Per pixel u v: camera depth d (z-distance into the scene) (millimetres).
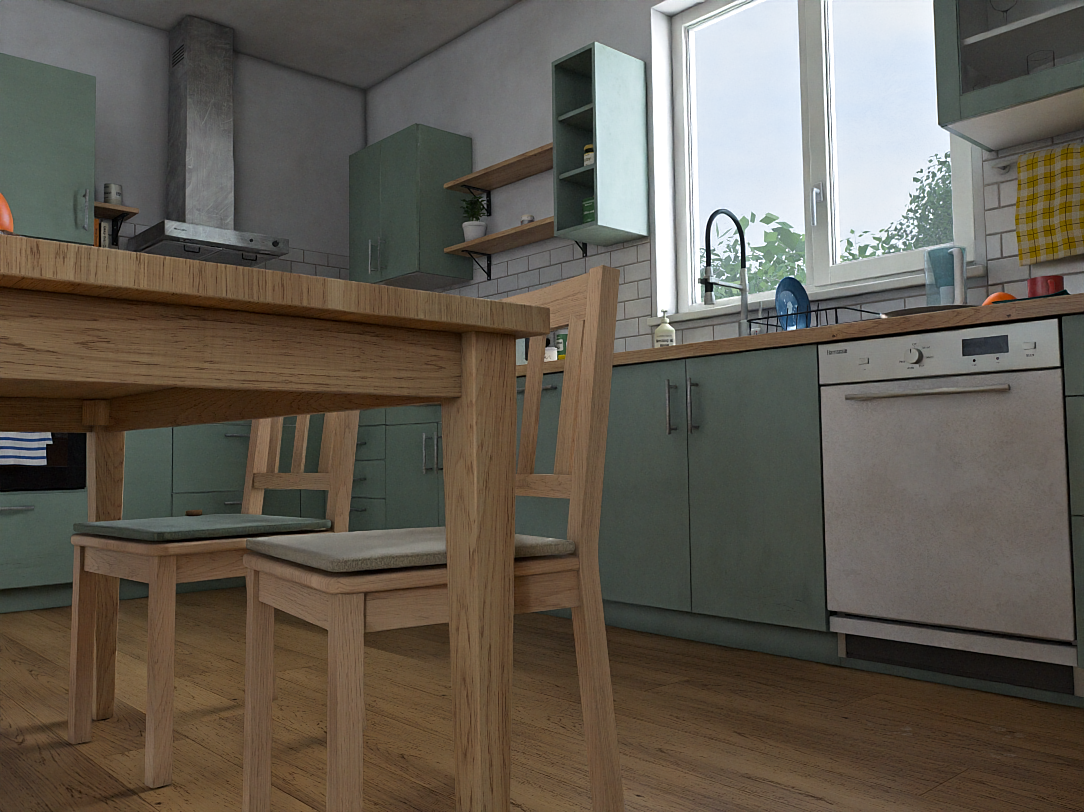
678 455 2814
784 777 1630
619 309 3833
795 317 2912
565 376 1474
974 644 2156
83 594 1895
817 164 3283
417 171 4389
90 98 3797
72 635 1901
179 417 1754
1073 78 2260
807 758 1729
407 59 4994
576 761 1731
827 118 3279
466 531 1050
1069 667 2039
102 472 2067
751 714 2027
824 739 1842
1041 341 2051
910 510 2267
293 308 878
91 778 1675
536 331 1072
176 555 1676
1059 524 2017
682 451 2803
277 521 1855
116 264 760
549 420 3251
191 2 4342
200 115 4472
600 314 1398
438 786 1609
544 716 2034
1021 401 2082
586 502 1364
